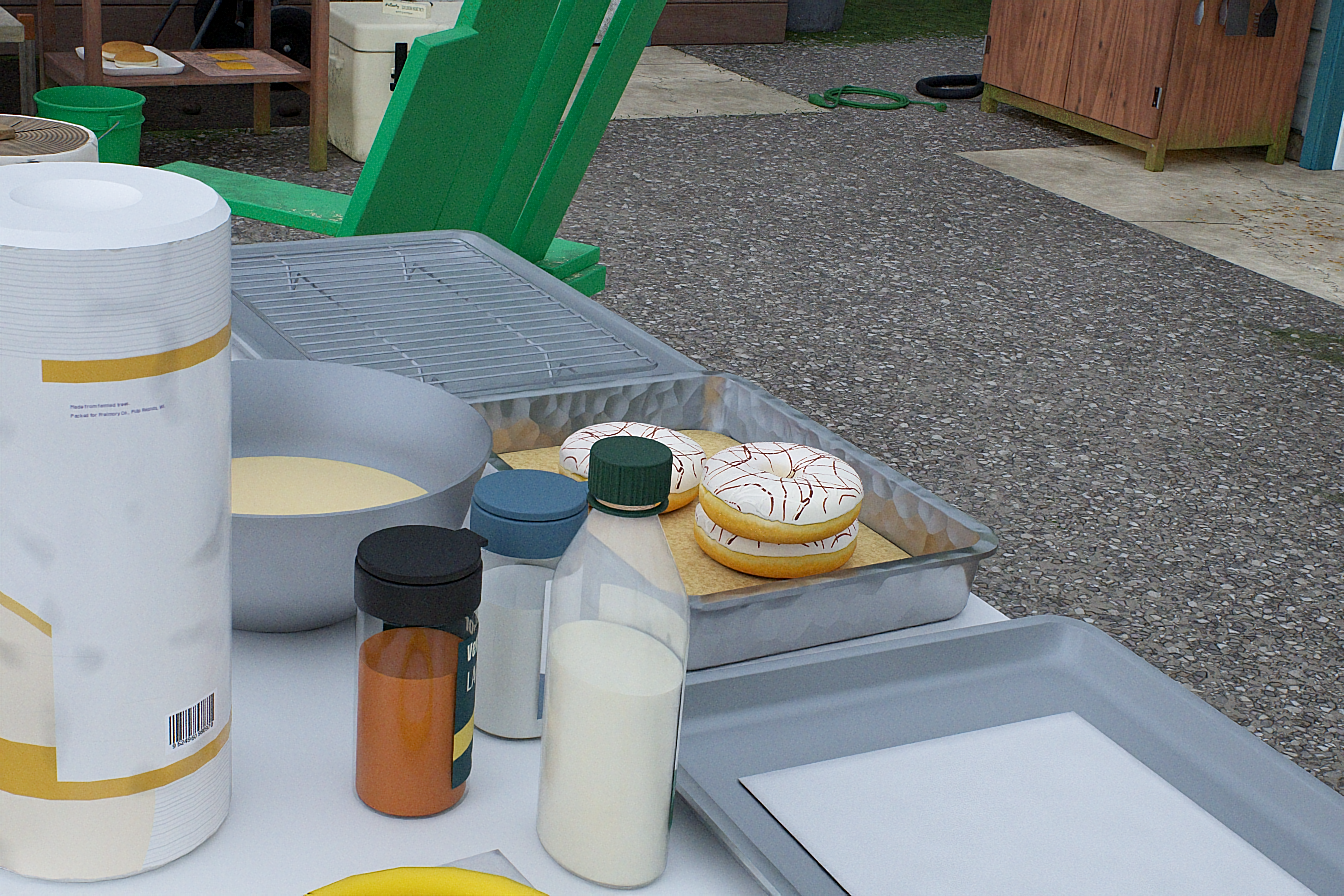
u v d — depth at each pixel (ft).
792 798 3.006
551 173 7.151
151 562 2.537
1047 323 13.912
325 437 3.794
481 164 6.672
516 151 6.817
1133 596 9.692
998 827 2.976
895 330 13.467
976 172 18.245
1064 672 3.482
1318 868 2.950
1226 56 18.875
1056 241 16.097
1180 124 18.899
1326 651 9.286
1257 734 8.462
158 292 2.415
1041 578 9.805
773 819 2.955
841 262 14.972
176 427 2.500
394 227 6.182
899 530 3.868
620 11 6.854
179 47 20.426
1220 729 3.198
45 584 2.497
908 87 21.986
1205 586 9.875
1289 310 14.732
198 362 2.504
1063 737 3.255
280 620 3.313
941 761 3.148
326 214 7.947
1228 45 18.837
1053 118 20.048
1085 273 15.244
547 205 7.275
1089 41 19.358
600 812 2.717
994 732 3.251
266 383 3.775
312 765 3.011
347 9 16.812
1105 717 3.341
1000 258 15.456
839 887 2.800
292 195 8.180
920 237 15.863
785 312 13.651
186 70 15.882
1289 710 8.691
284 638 3.389
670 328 13.104
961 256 15.384
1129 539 10.363
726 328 13.203
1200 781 3.164
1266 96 19.326
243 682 3.234
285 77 15.975
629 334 4.884
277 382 3.780
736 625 3.382
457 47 5.793
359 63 16.295
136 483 2.485
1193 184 18.515
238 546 3.131
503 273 5.226
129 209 2.467
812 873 2.828
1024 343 13.428
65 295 2.362
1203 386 12.868
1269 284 15.380
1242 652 9.203
